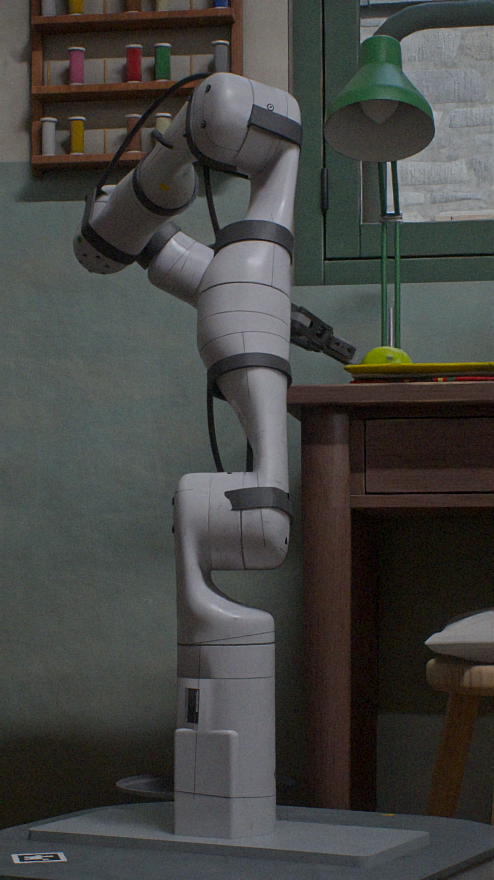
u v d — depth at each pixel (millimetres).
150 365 2527
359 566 2396
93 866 1505
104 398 2534
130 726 2501
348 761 1900
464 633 1871
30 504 2540
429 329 2474
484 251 2524
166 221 1947
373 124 2196
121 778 2499
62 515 2533
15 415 2550
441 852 1568
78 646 2519
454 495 1903
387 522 2468
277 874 1461
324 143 2593
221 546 1610
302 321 2034
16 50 2581
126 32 2559
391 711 2454
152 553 2511
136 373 2529
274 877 1447
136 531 2516
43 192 2563
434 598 2454
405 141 2189
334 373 2489
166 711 2496
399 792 2447
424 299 2477
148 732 2498
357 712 2389
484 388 1865
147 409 2524
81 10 2535
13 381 2554
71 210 2556
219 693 1596
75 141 2522
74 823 1683
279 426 1652
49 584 2530
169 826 1659
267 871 1475
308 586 1904
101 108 2558
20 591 2535
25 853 1575
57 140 2564
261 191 1769
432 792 2027
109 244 1998
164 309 2529
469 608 2447
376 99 2128
